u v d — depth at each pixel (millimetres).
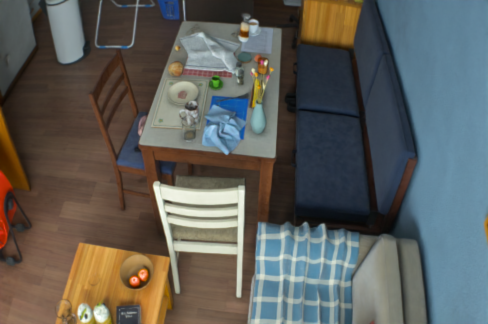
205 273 2609
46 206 2894
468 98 1408
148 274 2082
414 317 1604
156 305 2017
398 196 2175
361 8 3061
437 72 1761
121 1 4720
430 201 1810
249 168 2252
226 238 2218
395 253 1732
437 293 1606
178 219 2022
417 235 1950
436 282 1635
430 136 1855
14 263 2564
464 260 1374
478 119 1316
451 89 1591
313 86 3016
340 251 1996
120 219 2841
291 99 3523
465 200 1419
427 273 1758
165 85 2496
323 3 3243
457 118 1528
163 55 3985
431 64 1841
